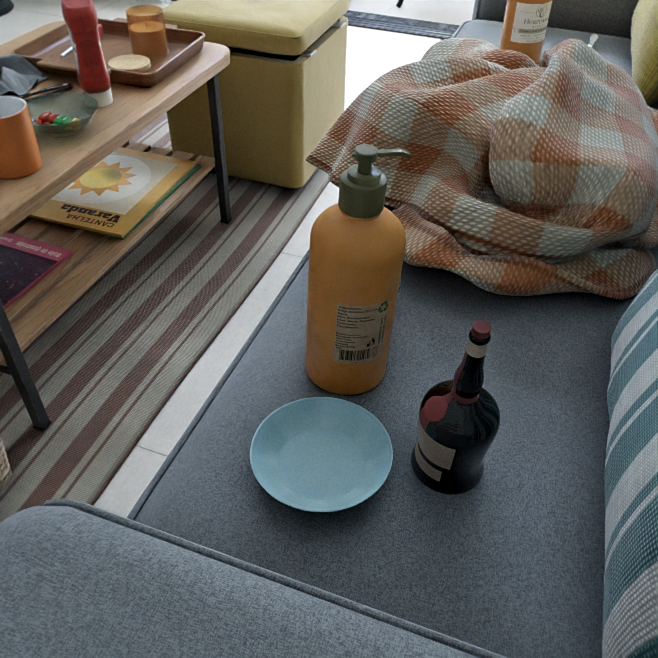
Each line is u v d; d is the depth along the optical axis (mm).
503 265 704
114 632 299
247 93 1562
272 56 1863
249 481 546
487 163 772
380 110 833
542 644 455
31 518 348
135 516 536
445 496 535
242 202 1694
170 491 545
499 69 847
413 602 473
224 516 523
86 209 1326
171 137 1723
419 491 538
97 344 1290
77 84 1208
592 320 707
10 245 1239
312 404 584
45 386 1205
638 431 447
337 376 600
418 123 792
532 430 596
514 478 554
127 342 1297
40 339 1297
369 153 486
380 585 482
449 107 774
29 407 1089
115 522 354
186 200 1694
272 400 610
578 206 713
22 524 344
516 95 761
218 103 1419
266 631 301
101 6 2888
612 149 732
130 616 305
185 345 1294
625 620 388
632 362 510
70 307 1371
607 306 722
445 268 703
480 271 697
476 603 472
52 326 1326
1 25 2675
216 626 302
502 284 694
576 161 703
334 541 505
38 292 1149
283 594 320
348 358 583
